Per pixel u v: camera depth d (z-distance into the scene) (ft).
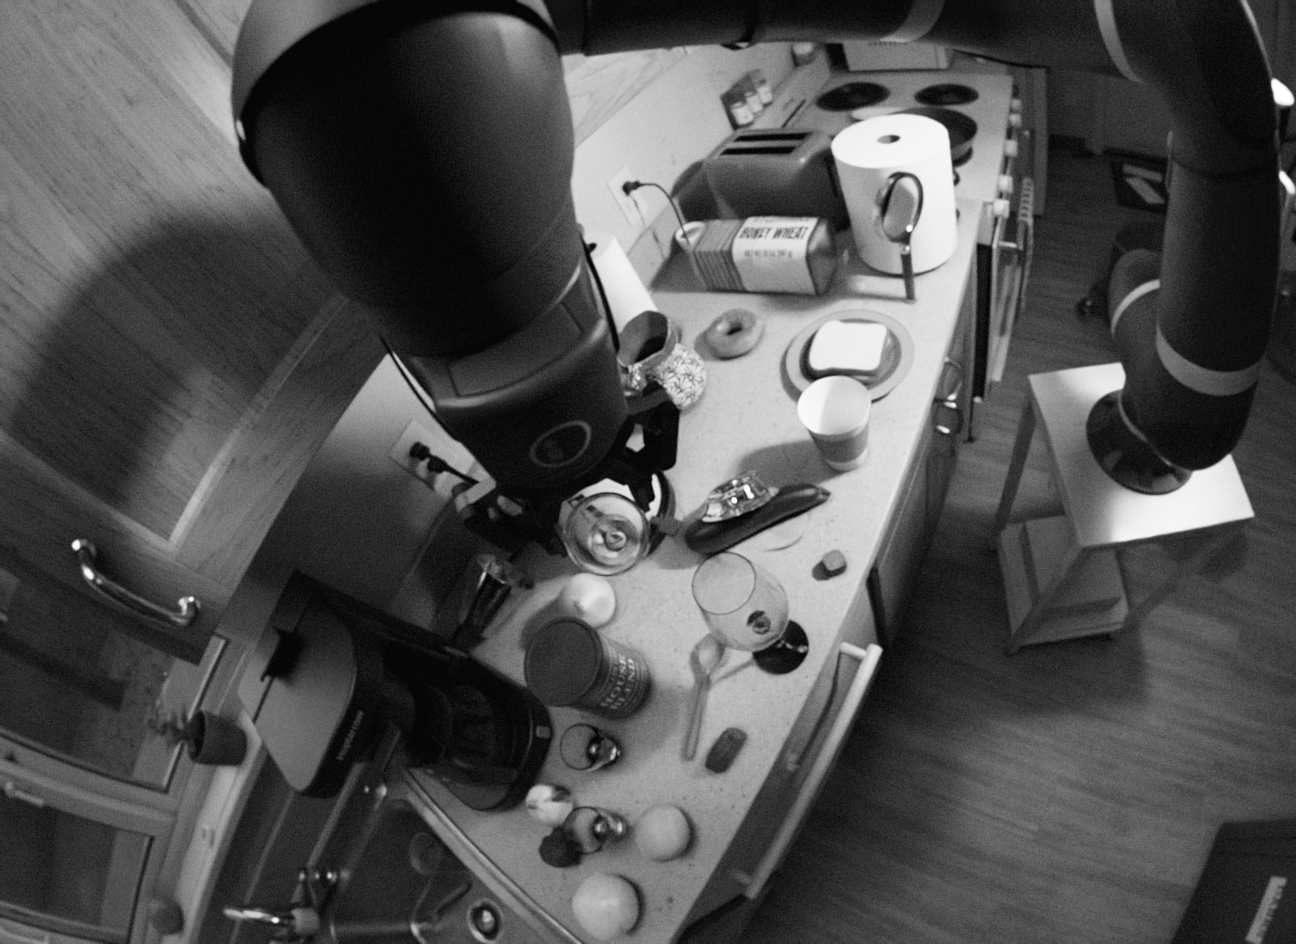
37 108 0.360
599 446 0.642
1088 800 3.141
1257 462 3.560
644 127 3.148
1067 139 6.662
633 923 1.585
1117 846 2.813
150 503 0.872
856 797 4.010
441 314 0.476
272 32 0.218
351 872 2.169
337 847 2.283
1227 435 1.049
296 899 2.187
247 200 0.873
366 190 0.335
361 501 2.379
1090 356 5.033
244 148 0.332
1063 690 3.699
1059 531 3.659
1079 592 3.370
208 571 1.010
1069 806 3.195
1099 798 3.102
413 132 0.315
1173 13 0.396
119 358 0.737
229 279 0.904
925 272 2.709
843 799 4.044
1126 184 5.906
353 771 2.513
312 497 2.161
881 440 2.314
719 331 2.953
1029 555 3.763
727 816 1.770
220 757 1.861
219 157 0.778
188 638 0.978
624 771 2.010
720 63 3.518
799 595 2.116
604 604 2.273
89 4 0.328
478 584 2.447
